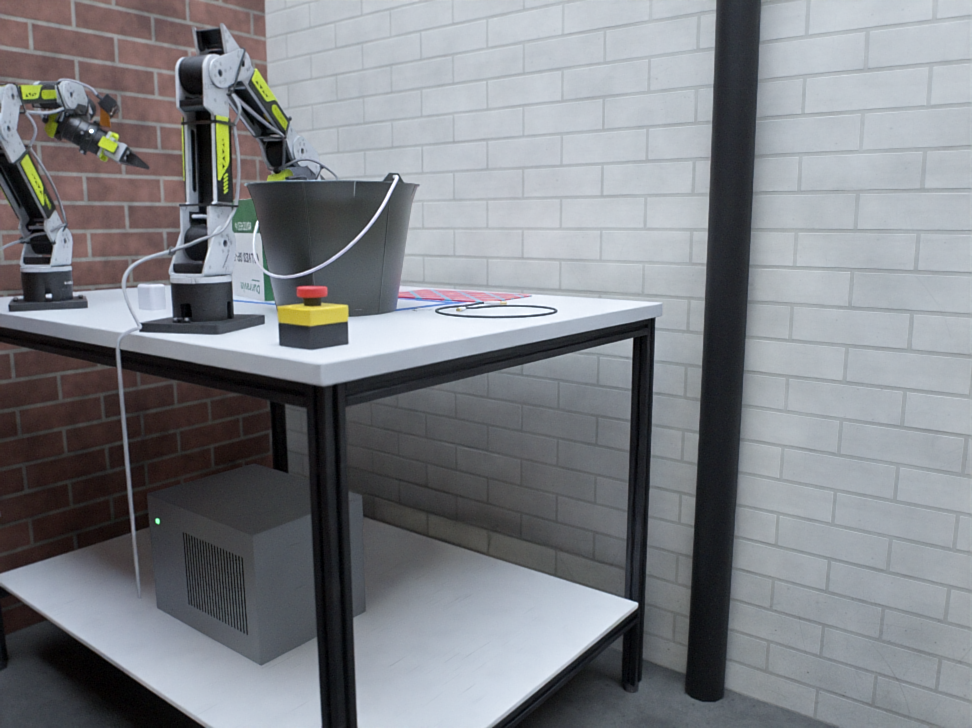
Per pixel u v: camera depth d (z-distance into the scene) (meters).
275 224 1.370
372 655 1.530
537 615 1.690
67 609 1.701
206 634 1.596
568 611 1.707
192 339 1.128
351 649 1.033
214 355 1.065
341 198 1.333
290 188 1.326
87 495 2.165
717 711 1.718
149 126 2.199
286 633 1.531
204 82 1.182
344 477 0.992
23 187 1.512
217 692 1.401
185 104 1.199
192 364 1.119
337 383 0.968
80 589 1.797
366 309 1.417
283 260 1.386
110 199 2.133
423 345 1.073
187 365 1.128
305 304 1.054
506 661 1.509
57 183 2.016
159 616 1.676
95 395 2.156
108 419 2.193
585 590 1.806
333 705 1.027
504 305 1.567
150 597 1.763
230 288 1.240
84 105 1.660
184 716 1.697
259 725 1.308
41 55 1.949
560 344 1.386
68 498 2.123
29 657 1.921
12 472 1.999
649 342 1.652
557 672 1.484
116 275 2.169
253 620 1.481
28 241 1.554
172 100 2.245
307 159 1.410
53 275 1.546
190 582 1.605
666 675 1.861
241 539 1.467
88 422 2.148
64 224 1.581
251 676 1.454
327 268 1.369
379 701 1.379
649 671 1.879
